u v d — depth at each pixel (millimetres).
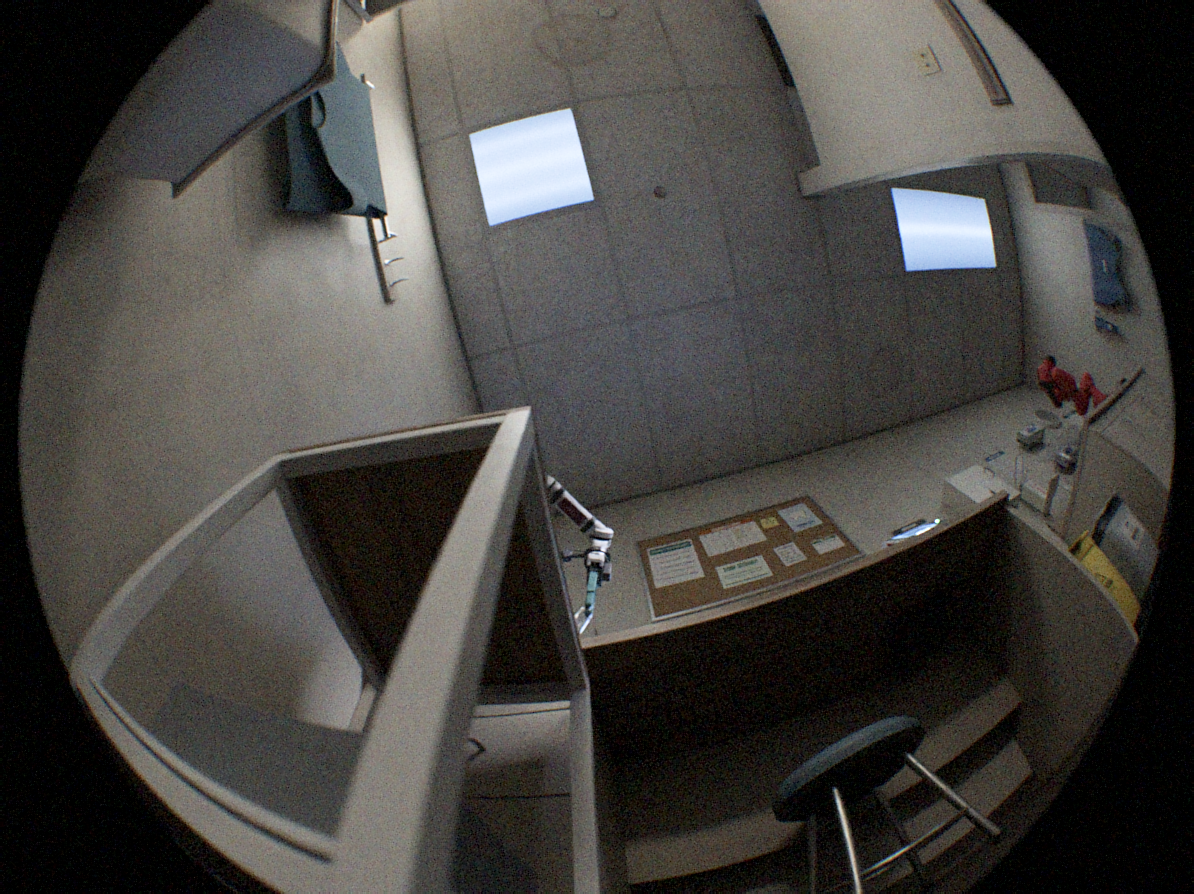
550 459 2482
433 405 1692
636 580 1880
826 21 1068
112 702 78
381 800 94
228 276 597
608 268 2168
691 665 817
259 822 75
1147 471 414
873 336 2331
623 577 1922
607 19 1653
